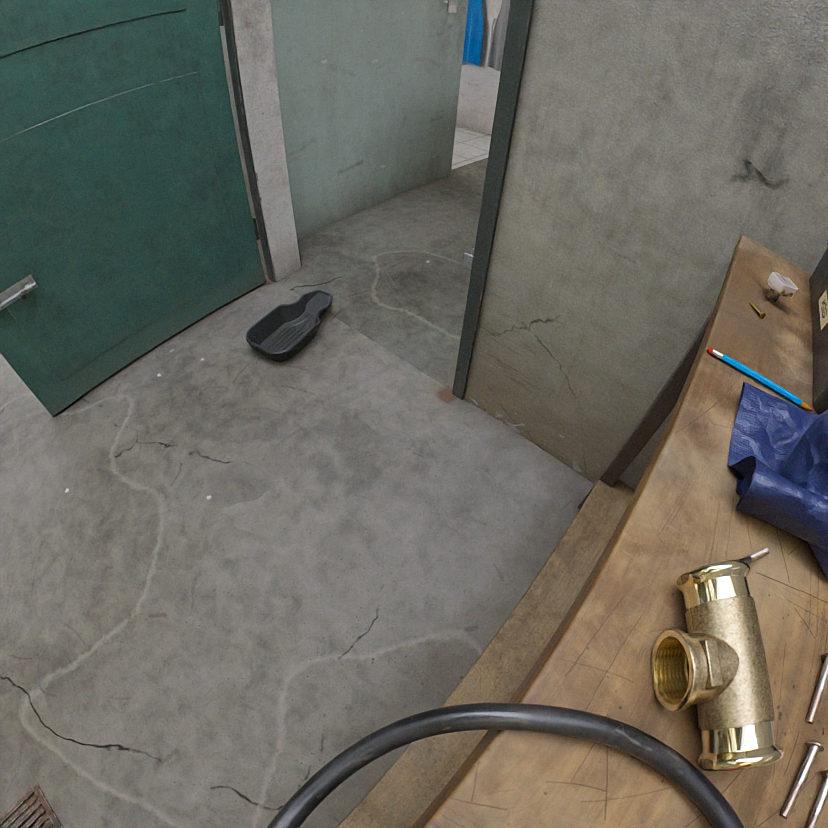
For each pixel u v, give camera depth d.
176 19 0.821
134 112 0.920
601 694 0.184
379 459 1.267
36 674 0.768
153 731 0.755
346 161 1.935
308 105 1.561
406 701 0.874
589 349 0.980
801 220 0.509
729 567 0.184
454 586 1.052
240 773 0.734
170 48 0.871
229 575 1.016
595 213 0.758
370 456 1.271
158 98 0.947
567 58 0.585
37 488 1.087
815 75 0.365
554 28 0.558
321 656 0.921
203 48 0.942
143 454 1.208
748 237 0.589
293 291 1.740
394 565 1.076
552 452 1.305
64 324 1.122
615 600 0.215
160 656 0.866
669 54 0.482
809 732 0.162
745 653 0.159
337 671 0.903
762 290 0.448
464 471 1.262
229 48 1.006
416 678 0.908
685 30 0.441
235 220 1.452
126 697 0.790
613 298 0.853
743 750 0.134
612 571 0.225
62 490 1.097
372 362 1.507
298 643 0.934
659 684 0.182
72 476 1.131
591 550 0.953
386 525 1.142
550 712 0.167
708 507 0.254
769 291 0.432
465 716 0.174
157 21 0.788
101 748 0.703
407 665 0.925
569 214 0.796
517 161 0.788
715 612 0.177
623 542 0.237
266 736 0.793
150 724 0.764
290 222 1.648
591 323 0.931
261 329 1.517
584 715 0.165
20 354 1.038
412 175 2.383
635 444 0.920
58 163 0.837
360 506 1.171
